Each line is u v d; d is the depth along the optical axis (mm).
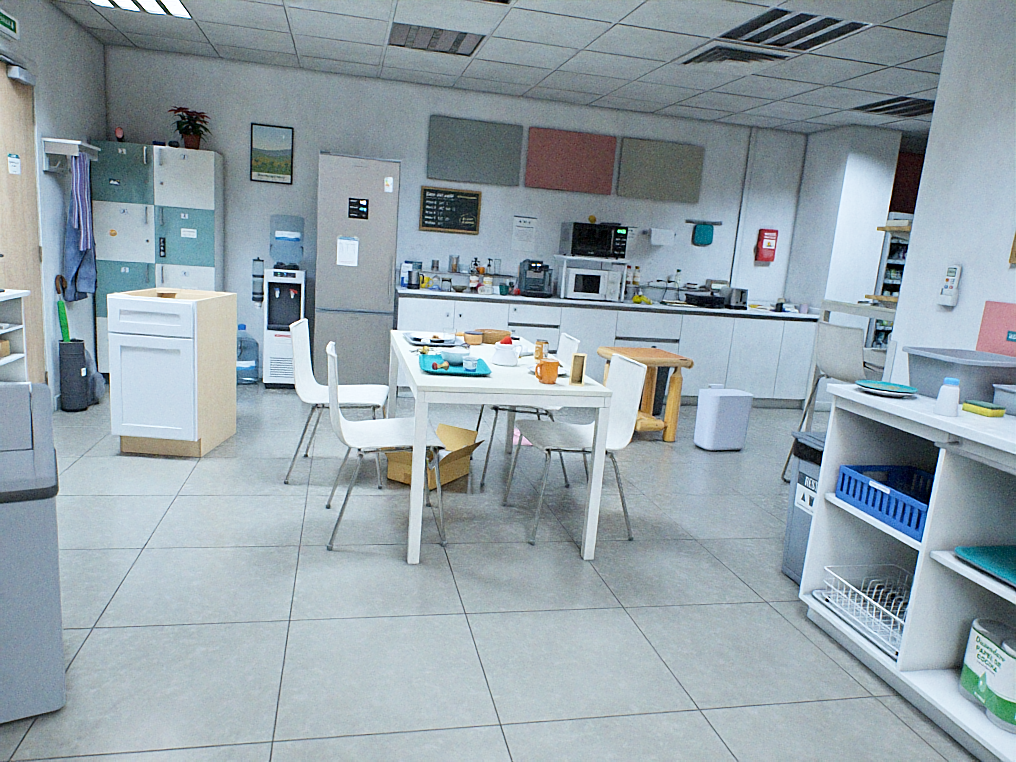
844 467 2522
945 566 2158
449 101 6020
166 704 1947
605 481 4137
